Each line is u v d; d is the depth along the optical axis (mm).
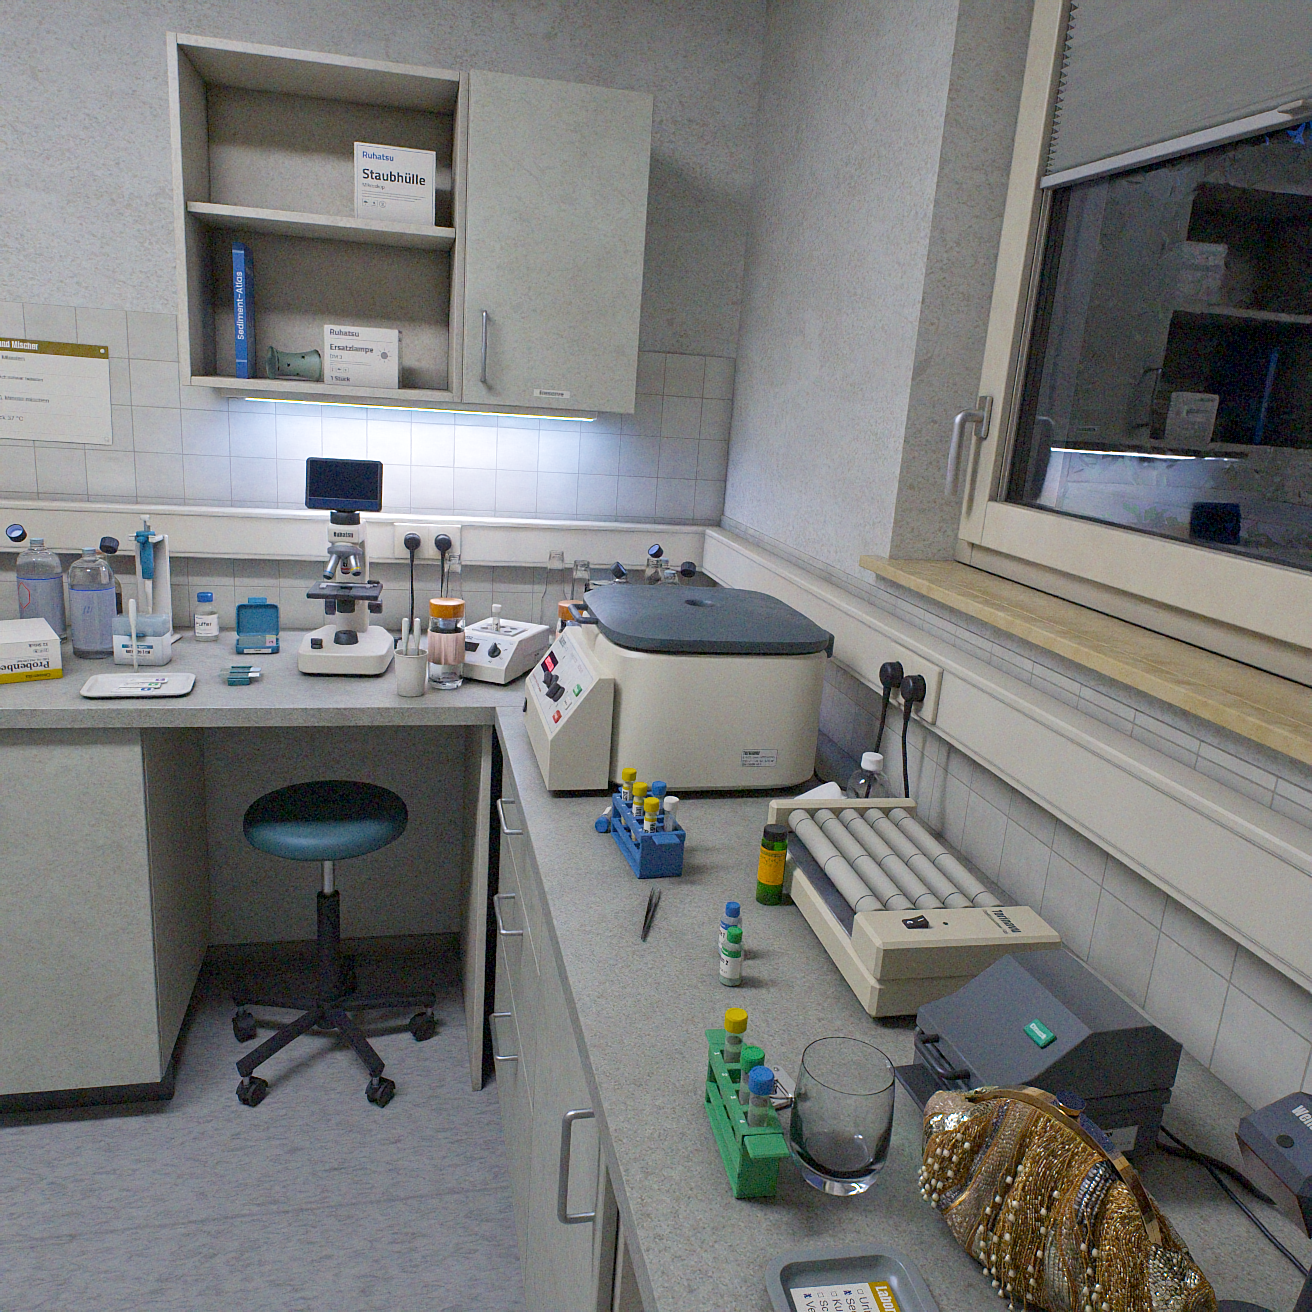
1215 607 1187
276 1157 2066
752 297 2466
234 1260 1825
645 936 1230
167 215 2229
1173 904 1101
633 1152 884
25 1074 2036
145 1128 2118
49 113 2135
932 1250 805
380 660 2154
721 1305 743
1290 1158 656
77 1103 2159
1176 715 1109
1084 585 1449
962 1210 780
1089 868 1236
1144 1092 890
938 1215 840
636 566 2602
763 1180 840
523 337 2124
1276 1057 971
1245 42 1170
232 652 2270
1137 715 1157
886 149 1786
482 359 2081
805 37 2152
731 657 1596
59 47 2109
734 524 2563
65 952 1991
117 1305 1724
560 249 2096
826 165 2039
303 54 1942
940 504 1762
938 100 1613
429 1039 2461
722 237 2500
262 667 2177
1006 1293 770
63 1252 1816
